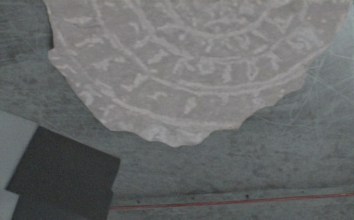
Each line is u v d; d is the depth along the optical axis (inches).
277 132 9.07
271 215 10.19
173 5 7.63
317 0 7.47
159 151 9.42
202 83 8.37
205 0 7.55
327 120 8.88
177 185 9.85
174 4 7.62
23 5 7.95
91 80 8.45
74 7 7.69
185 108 8.68
